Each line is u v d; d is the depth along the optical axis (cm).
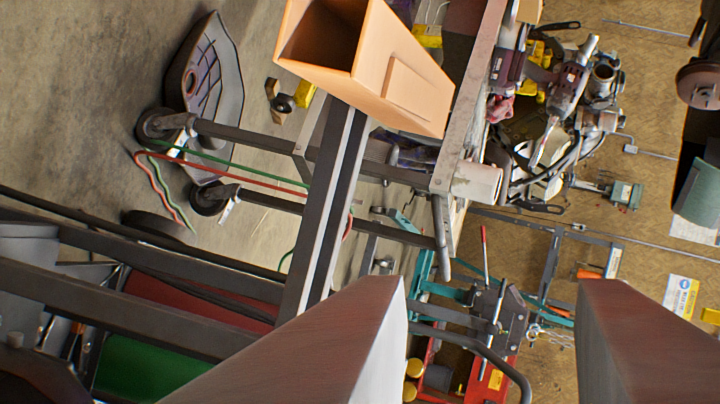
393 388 11.0
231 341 107.5
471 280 807.3
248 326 240.2
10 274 114.5
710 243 796.8
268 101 331.7
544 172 320.3
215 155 288.5
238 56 285.7
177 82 244.8
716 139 412.6
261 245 363.4
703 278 796.8
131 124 240.8
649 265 807.5
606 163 820.6
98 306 111.6
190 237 245.8
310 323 9.8
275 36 323.3
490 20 240.8
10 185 197.2
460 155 242.3
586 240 786.9
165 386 237.3
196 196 285.3
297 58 83.5
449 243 258.6
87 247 171.9
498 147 326.2
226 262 139.9
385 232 271.7
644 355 8.6
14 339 135.3
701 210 436.1
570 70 247.9
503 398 772.1
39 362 133.5
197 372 238.6
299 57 84.0
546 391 821.6
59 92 206.2
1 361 130.7
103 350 243.4
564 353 819.8
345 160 115.4
